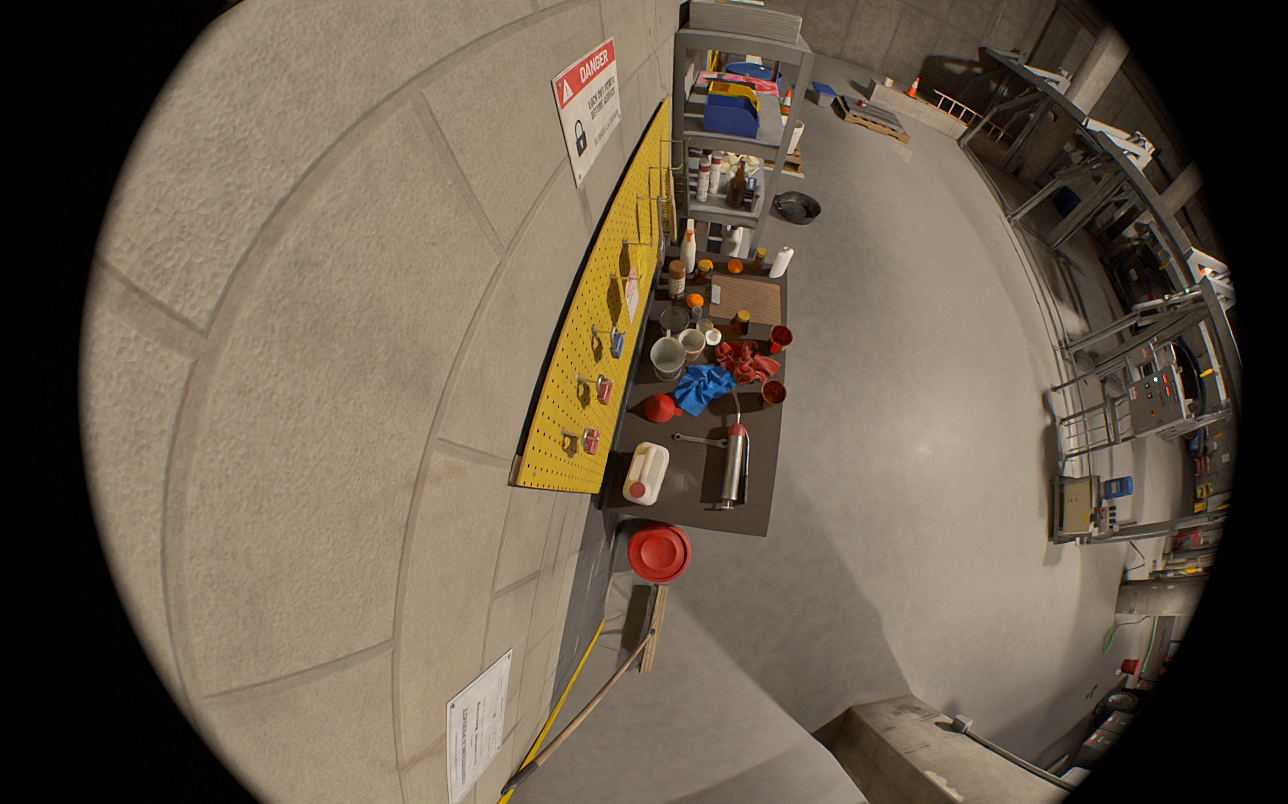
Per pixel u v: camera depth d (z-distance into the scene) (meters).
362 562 0.163
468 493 0.316
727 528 1.088
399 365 0.201
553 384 0.468
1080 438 1.900
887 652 1.502
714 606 1.719
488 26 0.147
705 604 1.725
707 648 1.621
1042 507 1.719
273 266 0.086
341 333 0.143
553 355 0.462
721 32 0.688
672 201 0.848
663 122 0.782
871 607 1.644
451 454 0.281
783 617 1.672
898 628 1.561
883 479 1.948
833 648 1.564
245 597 0.061
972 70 3.639
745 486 1.114
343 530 0.149
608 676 1.553
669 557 1.513
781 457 2.028
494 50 0.170
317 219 0.104
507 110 0.228
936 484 1.907
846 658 1.525
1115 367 1.749
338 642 0.121
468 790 0.207
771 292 1.412
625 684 1.533
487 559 0.363
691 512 1.111
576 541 0.826
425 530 0.243
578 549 0.860
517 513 0.448
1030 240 3.017
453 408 0.277
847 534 1.836
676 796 1.146
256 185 0.060
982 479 1.885
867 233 2.730
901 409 2.115
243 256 0.067
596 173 0.491
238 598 0.056
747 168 1.563
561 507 0.661
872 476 1.959
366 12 0.056
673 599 1.741
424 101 0.139
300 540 0.112
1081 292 2.729
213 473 0.059
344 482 0.154
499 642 0.392
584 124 0.383
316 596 0.114
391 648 0.174
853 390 2.174
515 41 0.185
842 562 1.774
